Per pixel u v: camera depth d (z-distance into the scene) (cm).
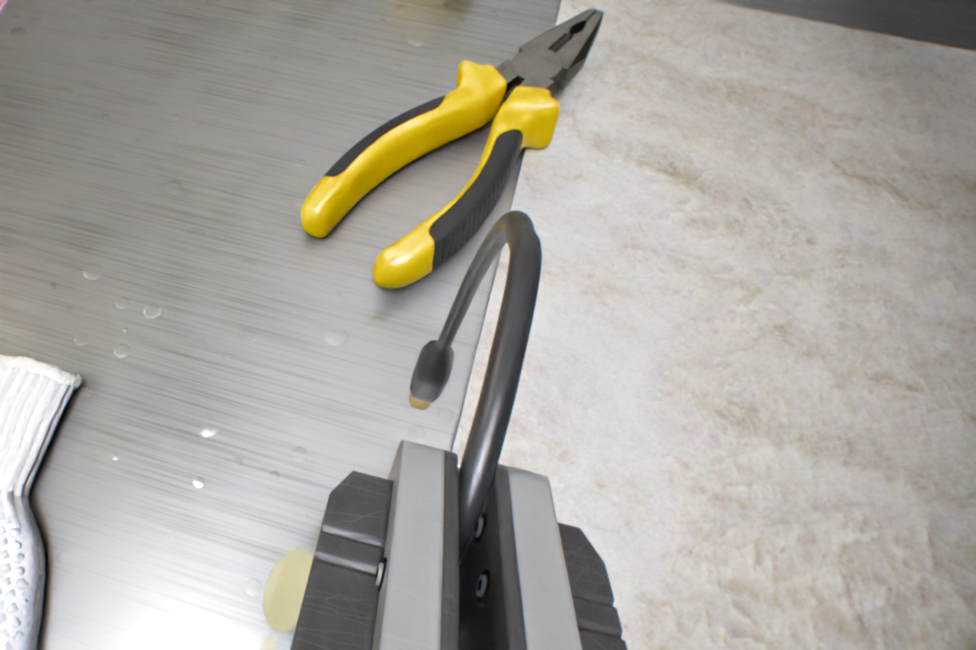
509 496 7.0
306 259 27.2
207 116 30.4
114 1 33.5
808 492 22.9
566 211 27.5
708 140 29.0
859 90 30.2
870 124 29.4
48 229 28.0
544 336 25.2
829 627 21.2
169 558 22.6
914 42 31.3
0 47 32.4
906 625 21.3
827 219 27.4
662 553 22.1
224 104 30.7
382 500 7.2
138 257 27.4
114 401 24.9
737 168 28.4
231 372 25.3
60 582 22.4
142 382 25.2
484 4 33.0
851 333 25.3
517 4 33.0
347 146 29.6
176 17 33.0
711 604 21.5
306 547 22.7
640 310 25.7
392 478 7.7
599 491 22.9
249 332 26.0
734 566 21.9
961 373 24.7
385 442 24.1
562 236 27.0
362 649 5.5
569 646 5.4
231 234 27.8
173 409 24.8
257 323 26.1
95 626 21.8
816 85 30.3
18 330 26.2
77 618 21.9
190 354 25.6
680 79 30.4
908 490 23.0
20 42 32.5
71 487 23.6
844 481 23.1
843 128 29.3
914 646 21.0
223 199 28.5
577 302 25.8
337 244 27.5
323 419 24.5
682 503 22.8
